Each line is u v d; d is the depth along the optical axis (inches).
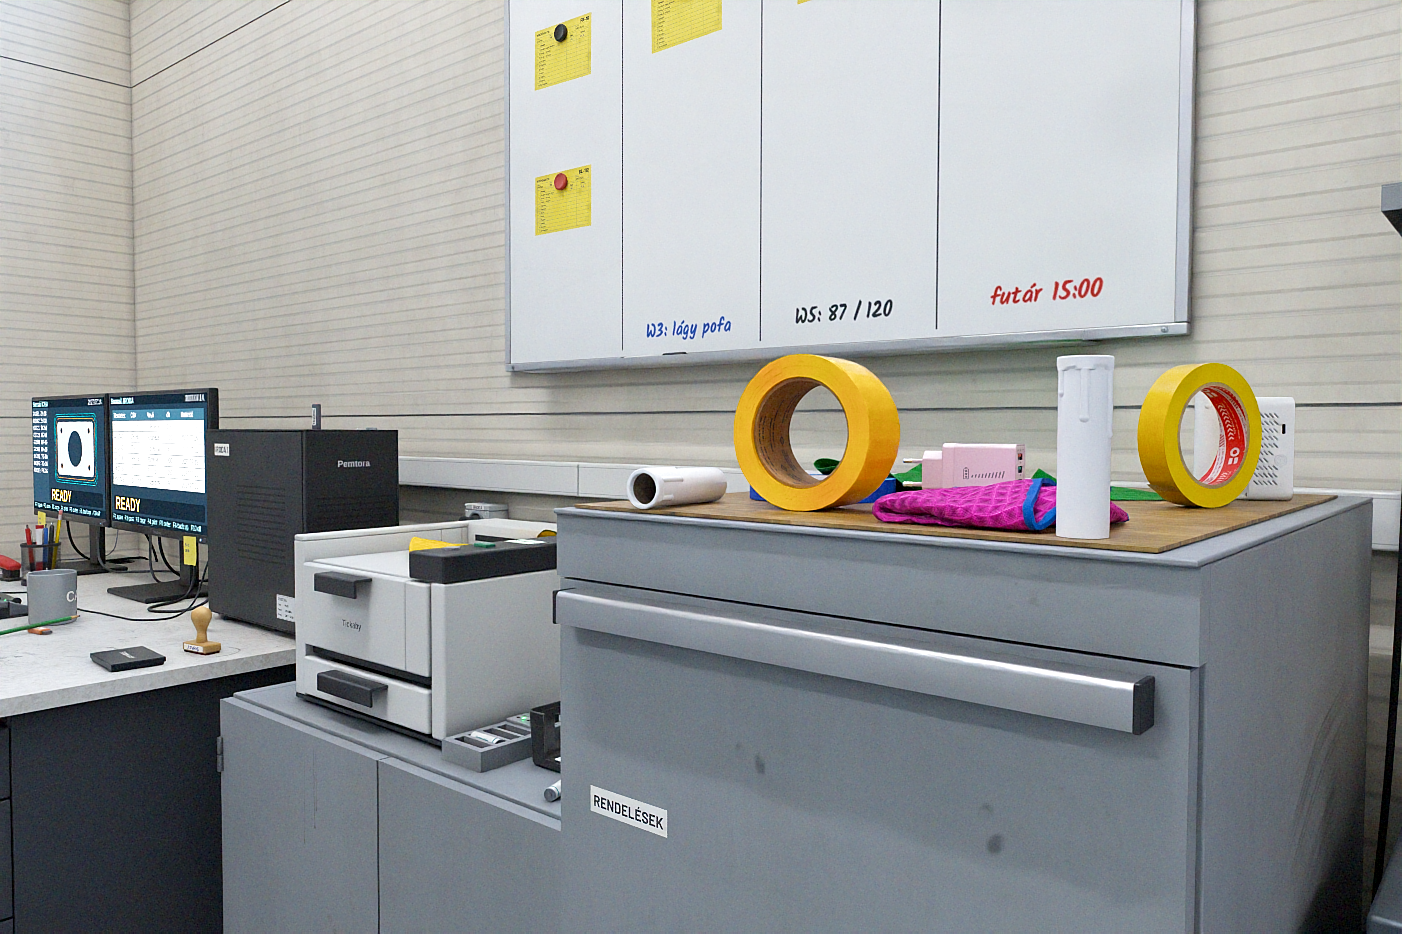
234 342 103.97
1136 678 19.70
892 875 23.79
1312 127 41.42
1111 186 46.09
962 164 50.78
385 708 50.68
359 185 87.97
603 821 30.17
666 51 63.50
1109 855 20.50
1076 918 20.97
